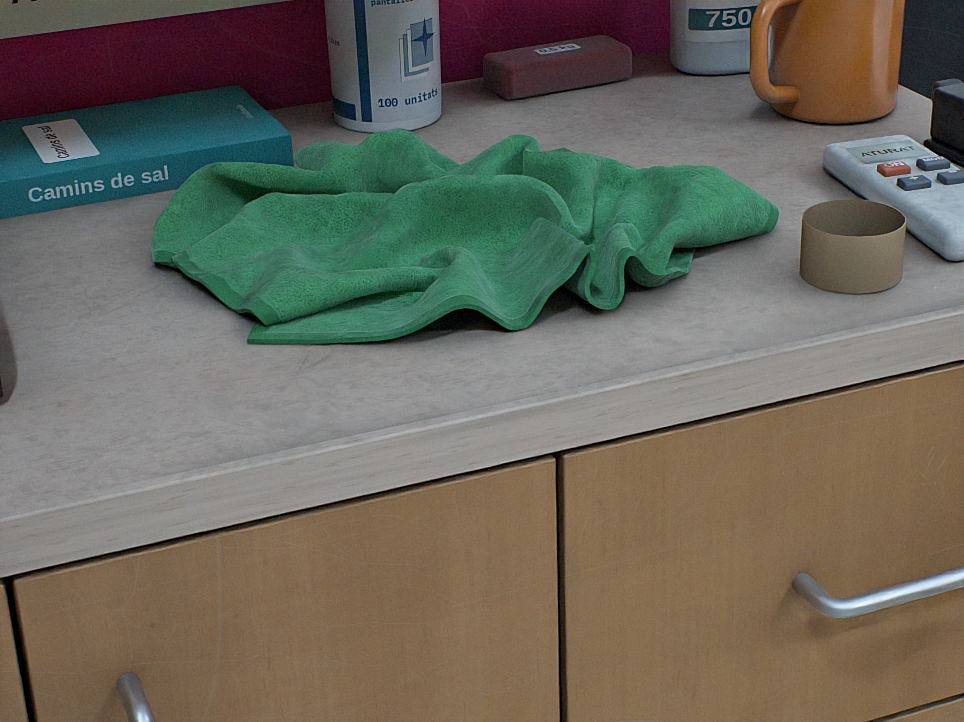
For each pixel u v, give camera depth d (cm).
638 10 128.6
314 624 80.9
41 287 94.1
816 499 89.1
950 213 94.4
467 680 85.4
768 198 102.1
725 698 92.2
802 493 88.6
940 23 192.5
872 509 90.8
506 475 81.6
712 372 83.6
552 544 84.1
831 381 86.5
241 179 97.9
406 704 84.6
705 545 87.6
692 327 87.2
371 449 78.4
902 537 92.4
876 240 88.6
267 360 85.5
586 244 96.1
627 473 84.1
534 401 80.8
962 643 97.1
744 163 107.3
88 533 74.8
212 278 91.4
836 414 87.5
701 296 90.4
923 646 96.1
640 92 120.1
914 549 93.0
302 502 78.1
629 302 90.0
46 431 79.8
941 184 98.2
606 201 97.6
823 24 110.0
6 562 73.9
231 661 80.0
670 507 85.9
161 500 75.5
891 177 99.4
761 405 85.7
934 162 100.1
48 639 76.1
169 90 118.1
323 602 80.6
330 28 113.1
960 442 91.3
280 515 78.5
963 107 104.6
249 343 87.2
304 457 77.3
